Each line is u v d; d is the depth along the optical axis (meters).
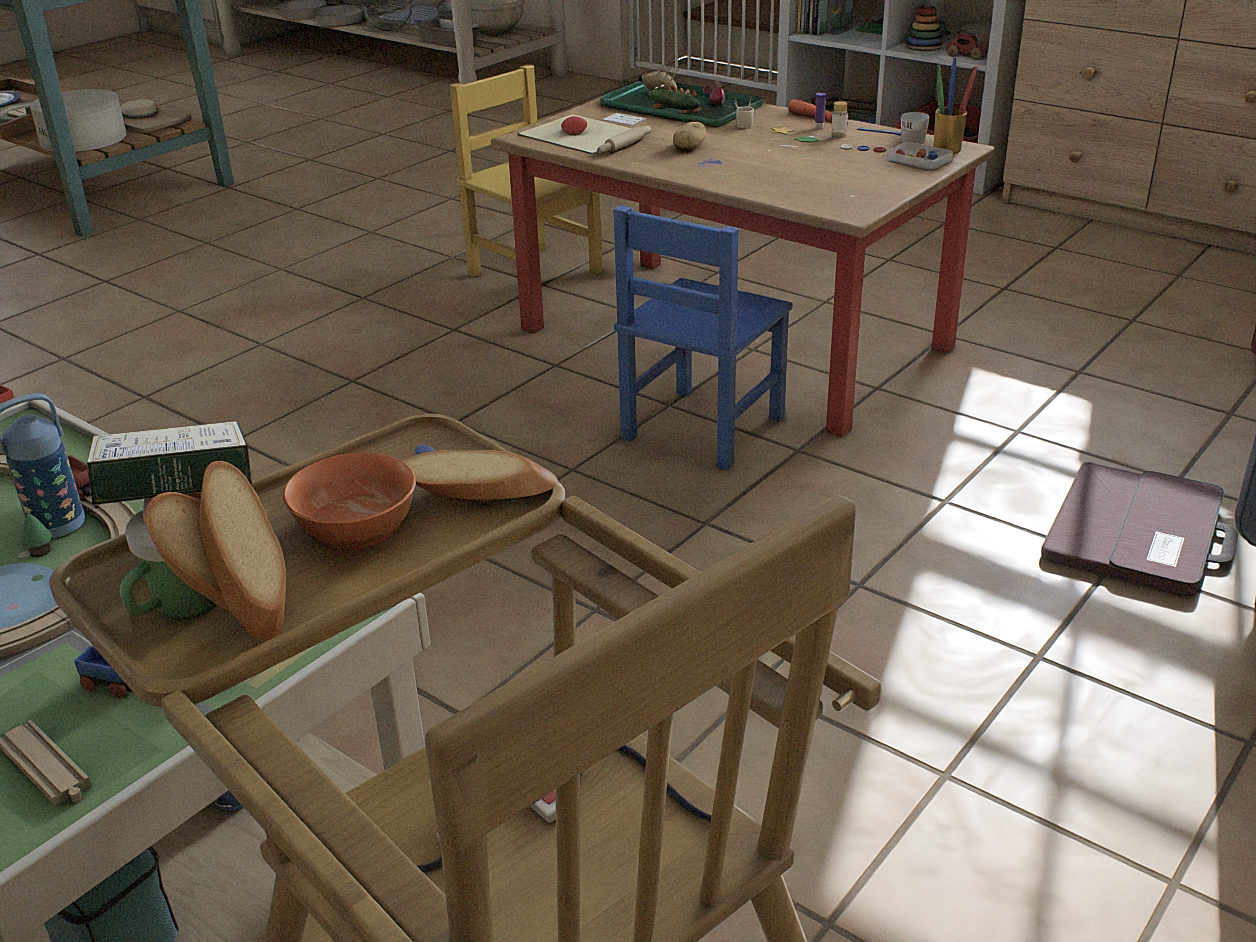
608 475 2.754
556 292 3.557
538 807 1.165
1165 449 2.785
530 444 2.871
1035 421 2.900
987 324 3.321
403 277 3.671
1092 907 1.781
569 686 0.780
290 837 0.909
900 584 2.407
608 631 0.806
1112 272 3.574
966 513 2.599
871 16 4.486
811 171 2.846
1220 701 2.120
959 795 1.961
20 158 4.665
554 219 3.695
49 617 1.615
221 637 1.118
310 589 1.173
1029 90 3.820
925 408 2.961
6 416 2.077
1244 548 2.474
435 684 2.204
